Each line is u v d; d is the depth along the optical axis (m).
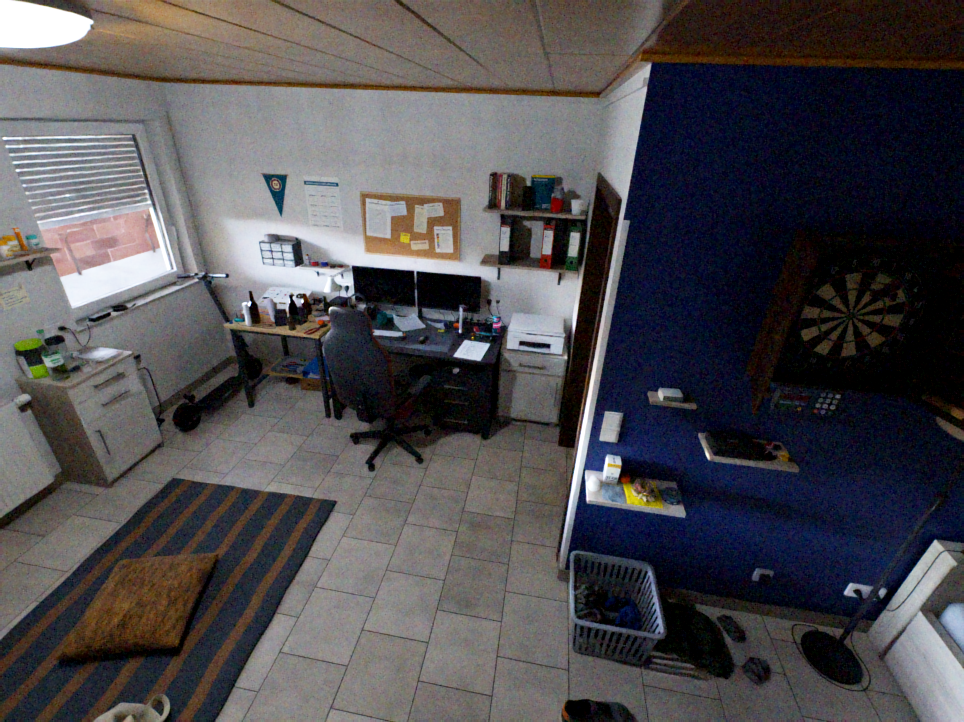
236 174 3.686
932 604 1.999
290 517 2.843
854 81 1.340
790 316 1.341
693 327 1.757
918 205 1.454
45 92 2.682
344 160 3.494
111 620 2.071
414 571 2.544
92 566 2.479
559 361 3.495
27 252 2.595
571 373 3.280
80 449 2.873
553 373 3.551
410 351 3.368
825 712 1.998
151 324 3.585
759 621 2.361
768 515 2.103
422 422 3.809
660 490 2.049
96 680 1.991
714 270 1.648
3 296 2.584
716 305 1.704
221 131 3.548
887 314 1.572
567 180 3.297
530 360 3.532
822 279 1.555
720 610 2.407
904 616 2.100
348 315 2.613
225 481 3.109
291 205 3.729
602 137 2.827
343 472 3.234
